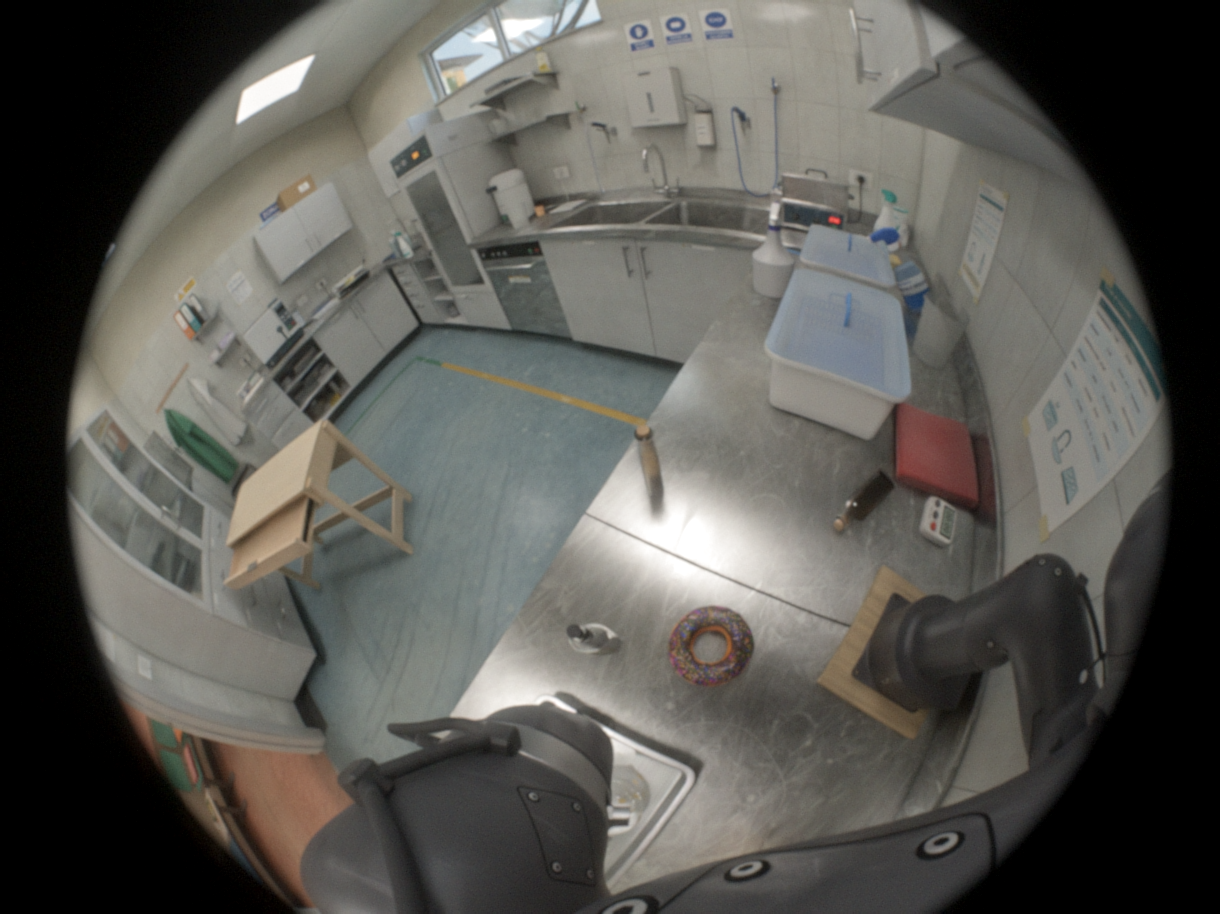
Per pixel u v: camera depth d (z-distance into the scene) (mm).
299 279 2059
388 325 2765
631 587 456
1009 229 242
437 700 1152
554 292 1913
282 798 653
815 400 507
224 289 1355
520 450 1867
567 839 52
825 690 317
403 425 2271
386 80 1085
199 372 1396
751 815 242
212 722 387
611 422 1851
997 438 353
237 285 1469
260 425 1880
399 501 1678
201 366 1400
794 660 352
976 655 146
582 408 1953
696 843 231
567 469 1731
